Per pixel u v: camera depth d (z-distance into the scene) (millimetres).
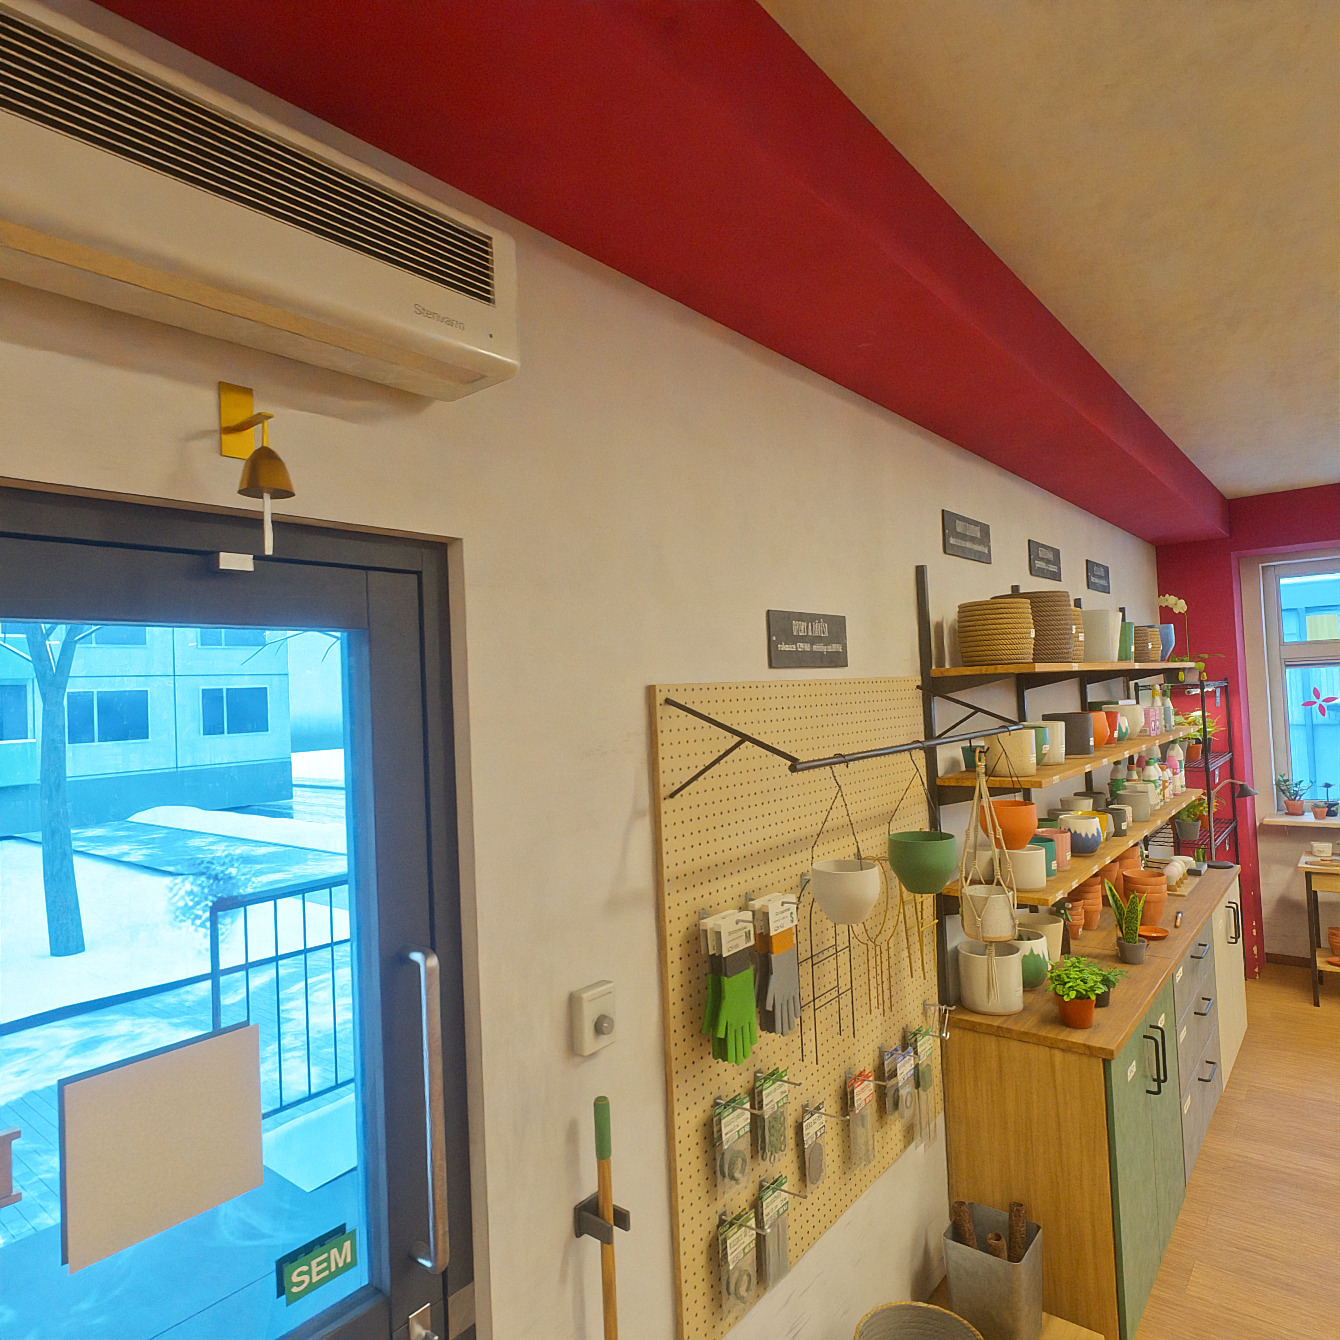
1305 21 1384
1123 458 3212
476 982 1299
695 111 1186
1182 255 2146
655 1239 1566
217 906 1071
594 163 1292
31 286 883
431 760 1294
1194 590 5376
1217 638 5301
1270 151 1729
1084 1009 2393
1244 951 5188
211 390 1041
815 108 1415
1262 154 1738
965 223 1938
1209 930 3577
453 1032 1298
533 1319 1342
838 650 2191
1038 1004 2597
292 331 1013
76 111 792
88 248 819
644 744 1614
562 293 1511
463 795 1317
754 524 1942
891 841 1809
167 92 854
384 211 1039
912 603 2581
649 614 1645
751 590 1919
